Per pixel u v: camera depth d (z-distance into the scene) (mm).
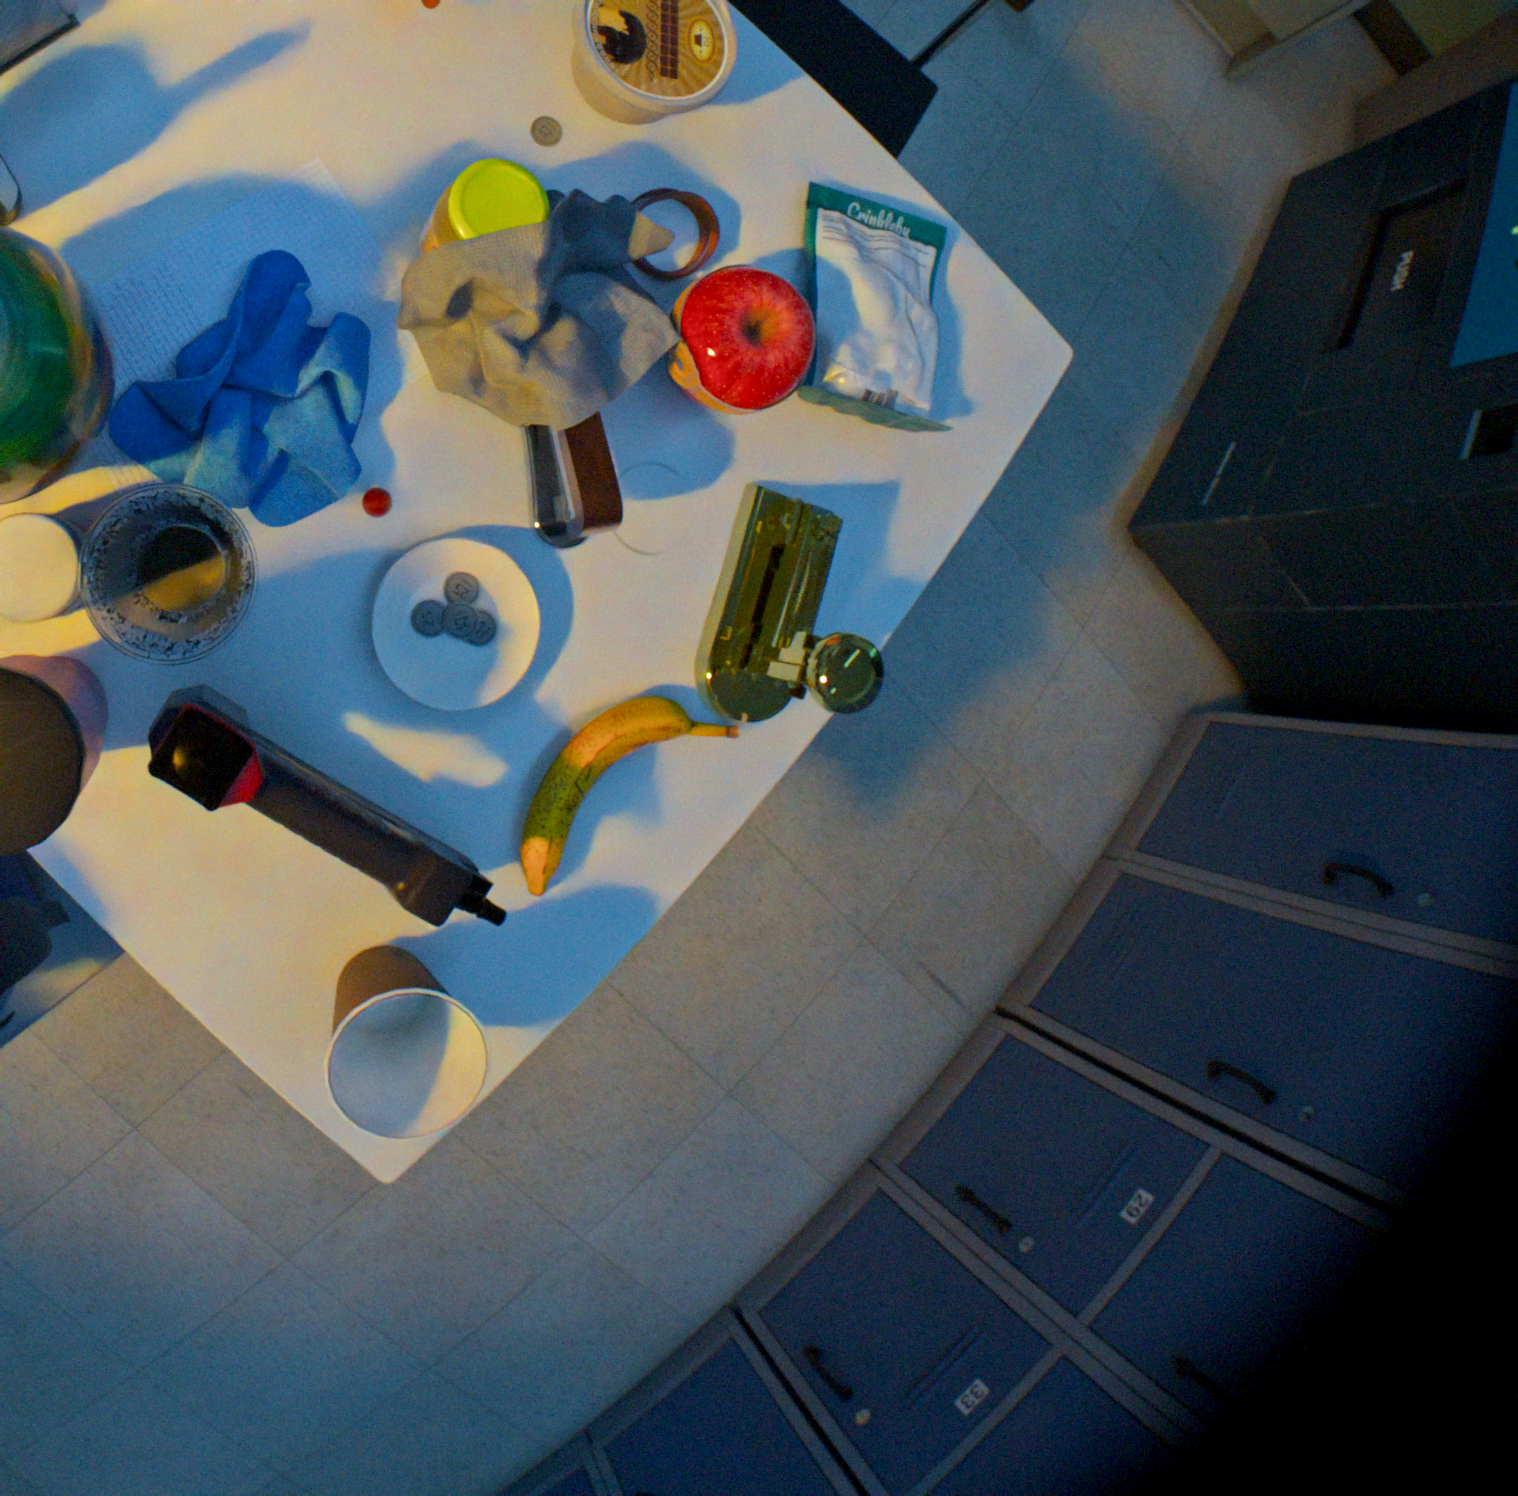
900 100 1017
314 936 594
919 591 632
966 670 1314
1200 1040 846
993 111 1504
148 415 662
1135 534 1285
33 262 520
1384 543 862
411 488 653
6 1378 1107
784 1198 1150
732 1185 1160
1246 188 1476
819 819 1276
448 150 701
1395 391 914
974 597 1337
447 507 650
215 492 629
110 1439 1083
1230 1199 650
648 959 1242
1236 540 1099
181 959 591
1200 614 1250
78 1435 1084
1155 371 1405
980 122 1499
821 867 1261
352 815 501
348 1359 1115
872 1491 681
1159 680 1297
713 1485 834
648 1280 1130
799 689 546
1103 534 1351
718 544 642
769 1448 833
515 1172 1178
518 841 604
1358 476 903
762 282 594
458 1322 1125
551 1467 1036
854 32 1034
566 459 584
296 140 704
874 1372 830
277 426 647
